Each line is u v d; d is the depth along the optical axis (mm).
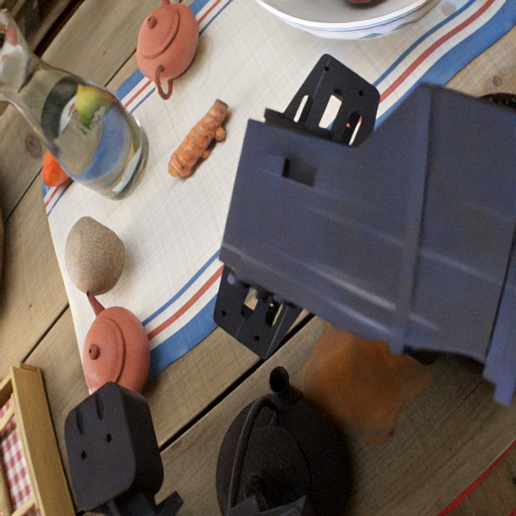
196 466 468
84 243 494
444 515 821
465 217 122
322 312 149
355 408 415
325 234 149
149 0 649
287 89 514
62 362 573
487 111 118
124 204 577
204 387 482
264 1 441
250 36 551
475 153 120
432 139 129
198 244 519
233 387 481
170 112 577
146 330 524
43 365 588
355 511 395
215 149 536
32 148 696
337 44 500
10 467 546
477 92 423
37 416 535
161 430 493
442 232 126
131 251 557
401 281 133
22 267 647
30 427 513
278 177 161
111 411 221
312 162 157
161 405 499
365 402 413
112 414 221
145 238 552
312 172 157
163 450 491
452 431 374
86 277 499
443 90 127
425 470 377
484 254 118
